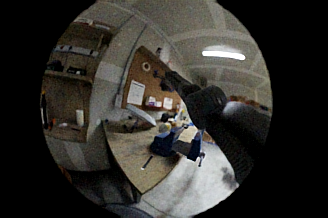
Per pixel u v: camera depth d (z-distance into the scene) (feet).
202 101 0.366
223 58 2.845
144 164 0.661
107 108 1.831
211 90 0.383
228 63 2.908
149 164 0.692
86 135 0.777
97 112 1.574
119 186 1.048
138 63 2.358
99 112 1.626
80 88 0.898
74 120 0.901
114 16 0.772
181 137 1.757
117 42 1.539
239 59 1.568
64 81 0.519
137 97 2.595
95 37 0.740
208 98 0.358
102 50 1.199
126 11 0.910
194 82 9.188
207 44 2.587
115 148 0.825
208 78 7.152
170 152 0.968
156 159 0.820
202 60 4.516
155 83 3.244
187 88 0.657
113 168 1.654
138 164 0.651
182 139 1.628
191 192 0.863
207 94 0.377
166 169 0.623
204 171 2.080
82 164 0.713
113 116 2.013
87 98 1.249
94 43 0.915
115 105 1.907
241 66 1.893
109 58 1.555
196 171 2.300
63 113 0.569
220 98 0.333
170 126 2.120
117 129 1.508
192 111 0.472
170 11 1.123
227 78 4.875
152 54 2.430
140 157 0.804
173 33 2.779
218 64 3.864
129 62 2.142
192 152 0.714
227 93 5.630
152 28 2.432
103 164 1.507
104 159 1.605
